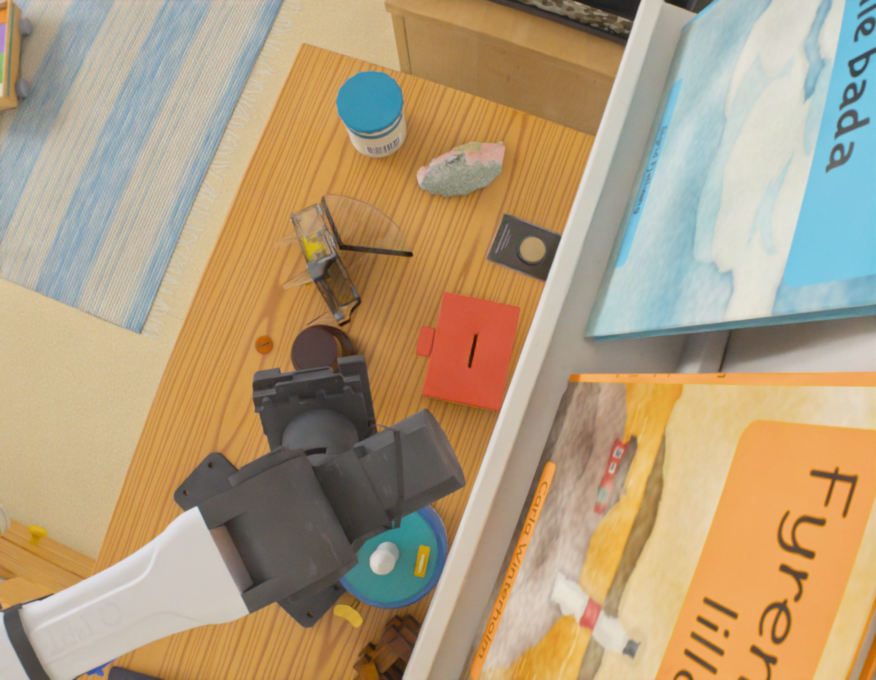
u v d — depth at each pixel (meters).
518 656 0.364
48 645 0.392
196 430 0.812
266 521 0.417
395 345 0.821
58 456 1.587
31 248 1.643
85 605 0.400
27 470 1.584
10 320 1.628
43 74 1.700
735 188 0.333
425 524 0.729
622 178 0.469
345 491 0.473
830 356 0.271
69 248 1.641
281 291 0.830
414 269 0.831
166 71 1.692
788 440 0.230
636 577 0.288
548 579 0.367
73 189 1.659
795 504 0.215
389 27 1.700
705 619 0.235
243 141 1.670
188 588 0.407
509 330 0.738
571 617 0.327
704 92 0.405
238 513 0.416
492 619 0.417
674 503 0.283
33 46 1.710
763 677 0.197
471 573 0.440
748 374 0.268
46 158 1.671
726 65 0.388
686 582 0.254
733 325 0.308
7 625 0.392
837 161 0.260
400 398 0.814
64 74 1.698
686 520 0.270
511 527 0.443
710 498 0.261
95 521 1.568
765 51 0.347
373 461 0.473
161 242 1.639
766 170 0.310
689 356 0.430
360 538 0.500
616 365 0.454
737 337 0.396
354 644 0.781
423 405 0.812
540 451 0.449
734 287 0.304
